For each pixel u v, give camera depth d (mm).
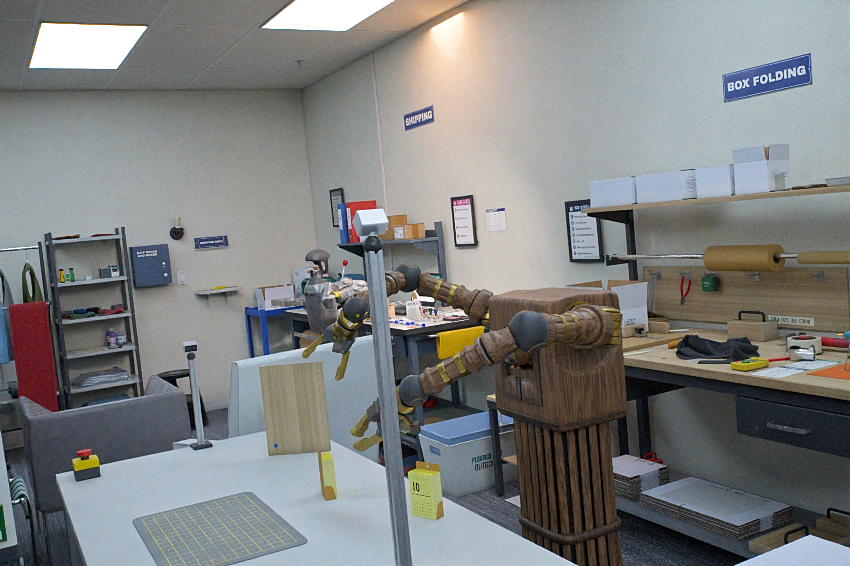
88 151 6495
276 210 7242
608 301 2226
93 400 6457
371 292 1169
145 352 6730
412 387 1877
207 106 6936
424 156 5529
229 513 2001
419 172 5615
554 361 2150
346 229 6220
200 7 4498
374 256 1156
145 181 6706
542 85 4338
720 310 3446
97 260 6541
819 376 2466
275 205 7237
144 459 2596
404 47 5599
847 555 446
